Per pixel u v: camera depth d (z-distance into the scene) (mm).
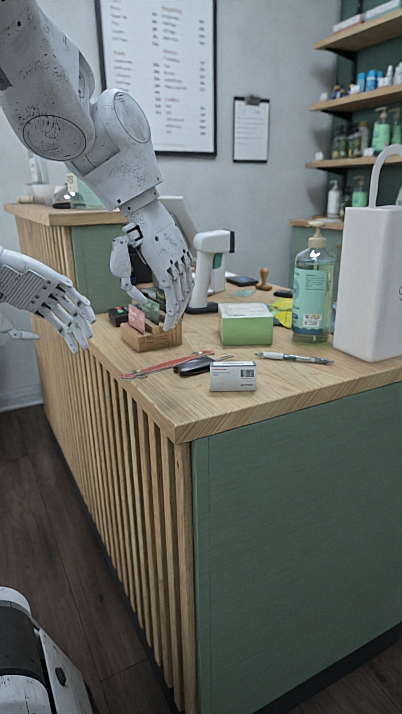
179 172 2377
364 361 789
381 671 1046
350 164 2330
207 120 2351
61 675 774
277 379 721
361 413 755
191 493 651
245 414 636
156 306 860
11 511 1584
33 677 625
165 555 800
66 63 450
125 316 1000
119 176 542
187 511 658
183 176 2394
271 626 823
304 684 962
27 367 2320
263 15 2330
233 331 866
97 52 2033
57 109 455
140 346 847
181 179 2394
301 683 955
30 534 1477
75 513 1570
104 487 1137
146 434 763
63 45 450
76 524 1518
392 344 791
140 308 1024
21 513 1574
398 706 975
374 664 1061
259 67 2404
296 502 748
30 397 2361
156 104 2209
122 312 1011
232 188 2547
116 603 1227
